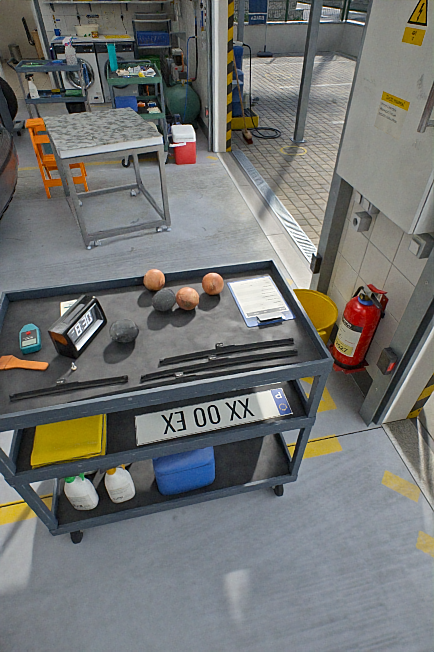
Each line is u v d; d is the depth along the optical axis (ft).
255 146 16.342
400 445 5.959
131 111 10.746
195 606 4.442
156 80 12.688
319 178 13.763
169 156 15.389
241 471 5.065
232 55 13.593
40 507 4.022
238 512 5.212
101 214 11.668
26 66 14.659
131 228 10.312
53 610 4.416
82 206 12.065
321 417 6.330
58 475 3.657
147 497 4.813
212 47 13.303
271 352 3.529
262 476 5.016
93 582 4.616
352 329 5.671
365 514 5.198
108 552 4.853
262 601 4.478
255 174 14.028
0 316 3.861
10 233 10.799
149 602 4.470
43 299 4.179
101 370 3.431
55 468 3.569
